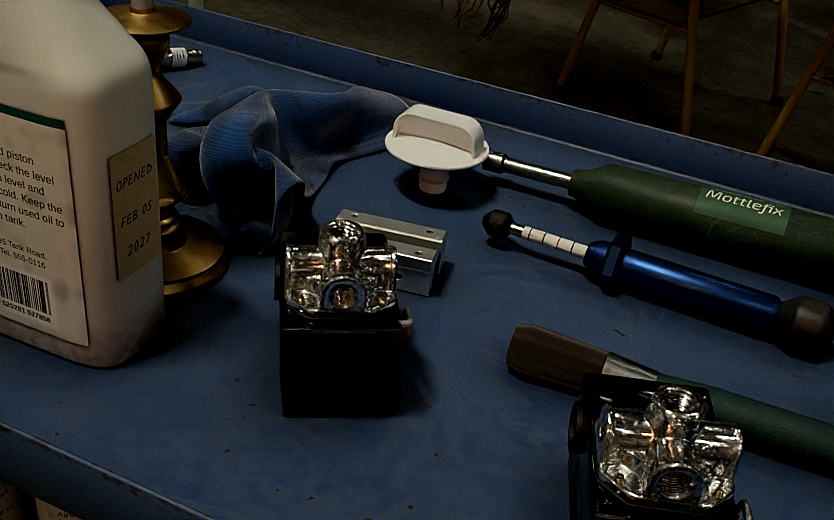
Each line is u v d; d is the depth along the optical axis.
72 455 0.417
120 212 0.474
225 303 0.578
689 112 2.893
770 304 0.585
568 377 0.528
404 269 0.597
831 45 2.531
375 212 0.687
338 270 0.470
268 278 0.605
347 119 0.752
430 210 0.697
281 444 0.482
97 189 0.459
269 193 0.657
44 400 0.493
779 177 0.752
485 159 0.693
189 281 0.580
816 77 2.584
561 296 0.619
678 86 3.361
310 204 0.688
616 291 0.630
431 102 0.853
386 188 0.719
